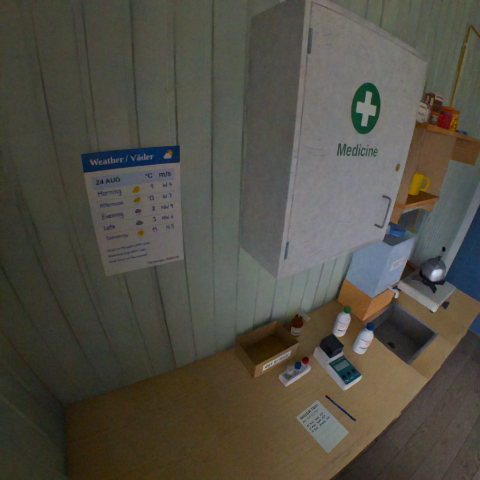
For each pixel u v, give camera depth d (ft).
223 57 1.542
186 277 2.325
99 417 2.185
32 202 1.379
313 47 1.210
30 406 1.659
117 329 2.183
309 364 2.926
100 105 1.336
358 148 1.782
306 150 1.545
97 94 1.297
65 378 2.123
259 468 1.885
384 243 3.014
